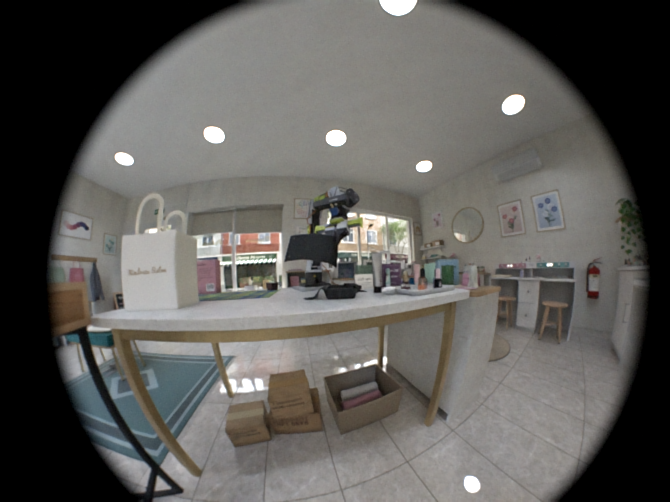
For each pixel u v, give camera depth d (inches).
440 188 113.26
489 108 30.50
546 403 13.65
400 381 38.18
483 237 84.42
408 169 96.06
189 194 74.45
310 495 10.22
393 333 42.66
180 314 8.71
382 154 81.88
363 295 19.17
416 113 46.71
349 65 25.84
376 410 24.85
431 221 131.35
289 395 21.07
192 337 9.72
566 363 19.33
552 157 27.64
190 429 15.17
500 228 70.67
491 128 40.88
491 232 77.88
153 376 23.87
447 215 112.40
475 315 19.58
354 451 18.42
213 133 43.31
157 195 8.13
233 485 8.77
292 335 12.99
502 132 39.95
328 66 25.90
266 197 97.10
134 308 7.56
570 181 23.80
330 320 11.68
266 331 12.20
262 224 101.94
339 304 13.84
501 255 73.18
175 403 19.34
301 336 13.26
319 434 22.16
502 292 73.06
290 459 15.99
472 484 7.99
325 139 67.93
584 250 25.29
